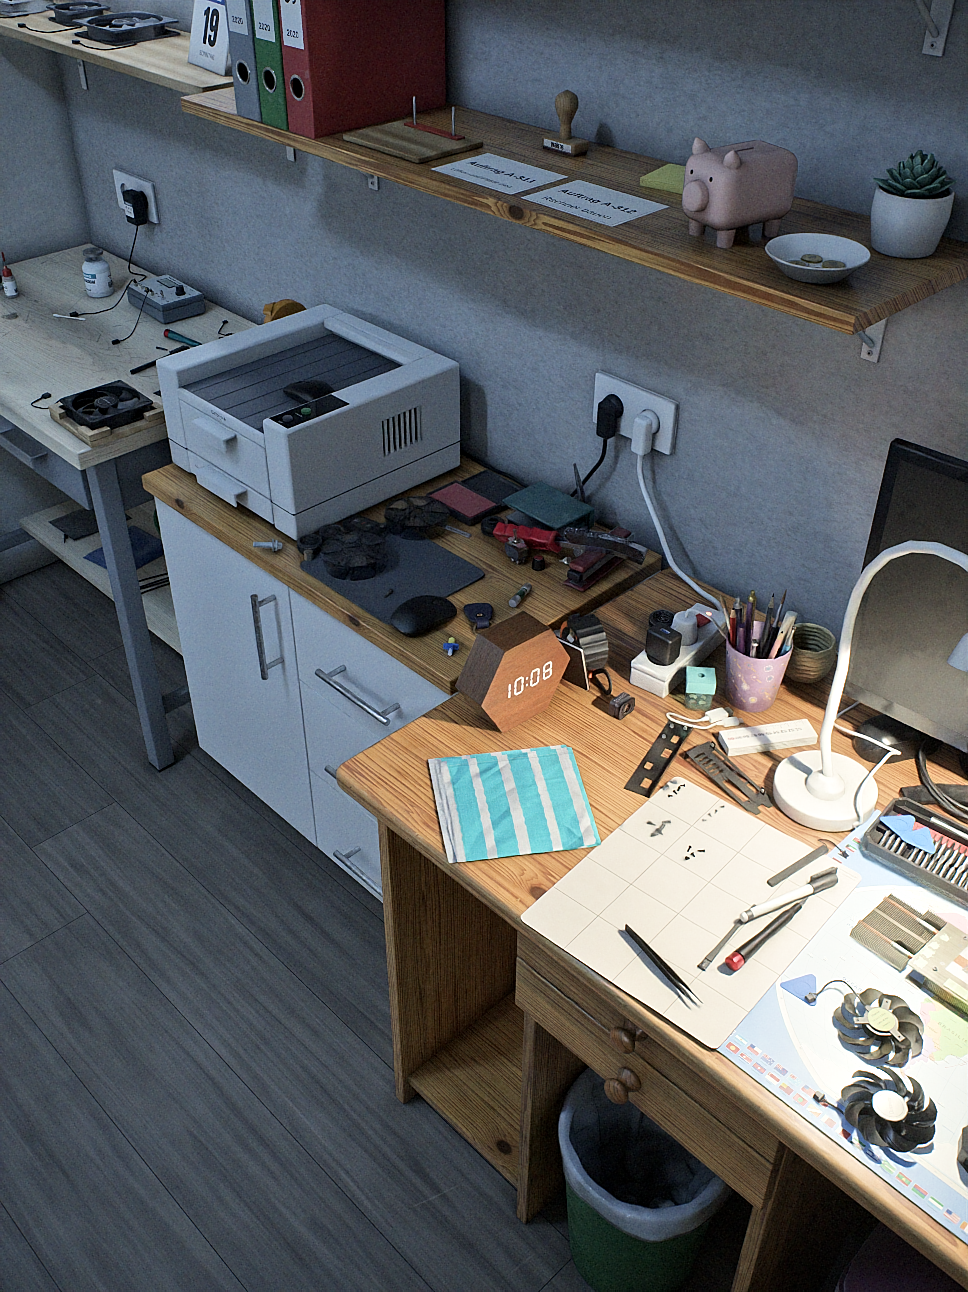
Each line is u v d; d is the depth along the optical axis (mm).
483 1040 1981
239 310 2563
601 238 1401
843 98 1416
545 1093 1636
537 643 1517
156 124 2494
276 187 2287
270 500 1954
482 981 1965
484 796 1464
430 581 1863
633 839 1412
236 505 1990
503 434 2111
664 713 1593
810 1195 1422
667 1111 1332
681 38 1536
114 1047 2049
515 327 1977
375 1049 2047
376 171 1635
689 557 1910
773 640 1595
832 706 1368
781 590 1801
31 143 2714
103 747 2644
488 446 2155
